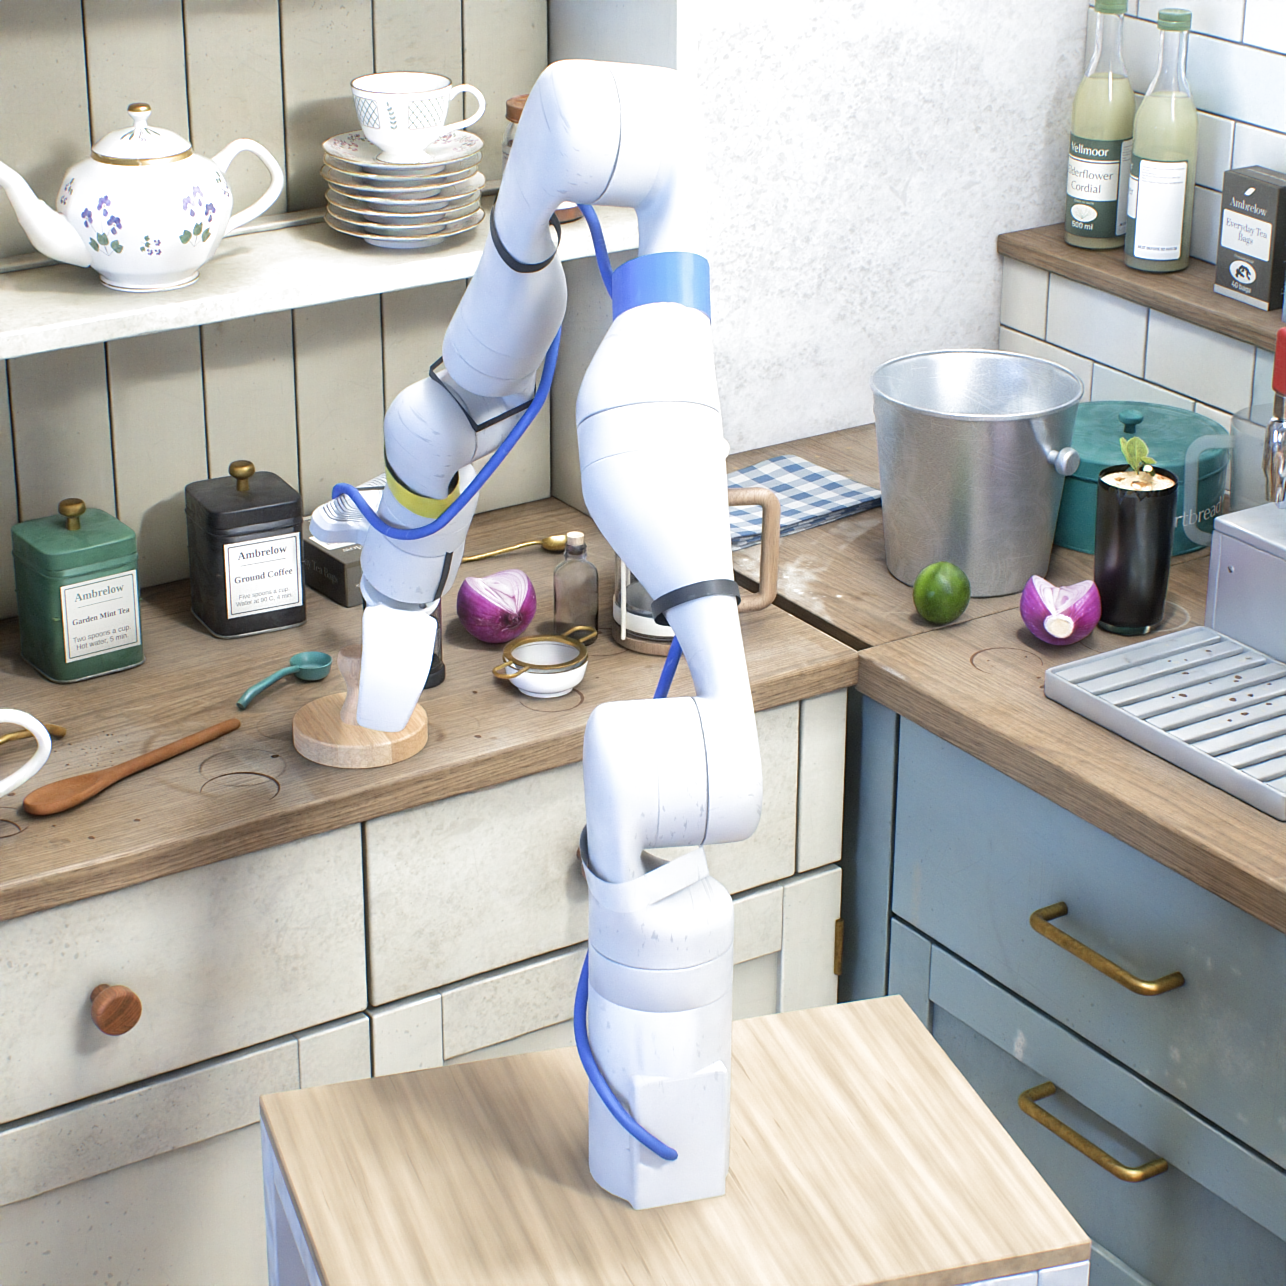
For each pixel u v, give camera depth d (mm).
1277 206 2881
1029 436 2647
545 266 1977
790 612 2719
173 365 2672
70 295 2440
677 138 1886
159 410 2679
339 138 2603
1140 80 3103
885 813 2659
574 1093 2014
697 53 2894
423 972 2468
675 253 1869
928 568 2643
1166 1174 2440
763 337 3057
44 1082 2294
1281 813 2299
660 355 1842
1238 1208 2359
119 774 2353
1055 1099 2548
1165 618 2678
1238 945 2292
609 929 1824
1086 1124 2518
